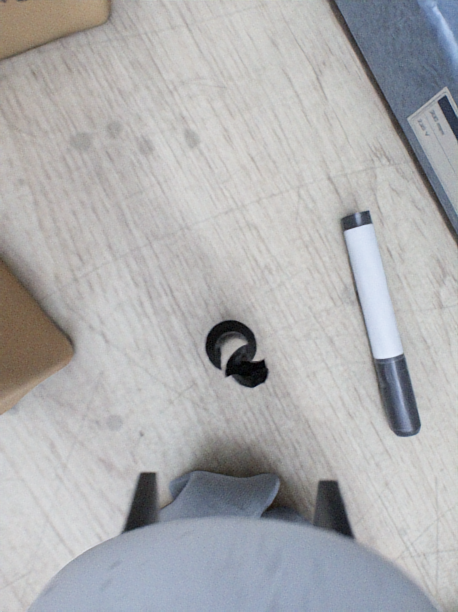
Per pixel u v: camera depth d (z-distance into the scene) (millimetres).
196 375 273
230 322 213
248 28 266
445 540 288
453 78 209
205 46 265
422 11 205
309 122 271
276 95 269
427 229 279
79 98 261
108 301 268
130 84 263
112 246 266
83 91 261
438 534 288
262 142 270
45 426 268
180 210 268
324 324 277
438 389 284
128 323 269
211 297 272
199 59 265
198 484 246
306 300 276
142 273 268
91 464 271
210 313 272
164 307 270
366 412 281
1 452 267
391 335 262
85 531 272
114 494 273
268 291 274
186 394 273
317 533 74
